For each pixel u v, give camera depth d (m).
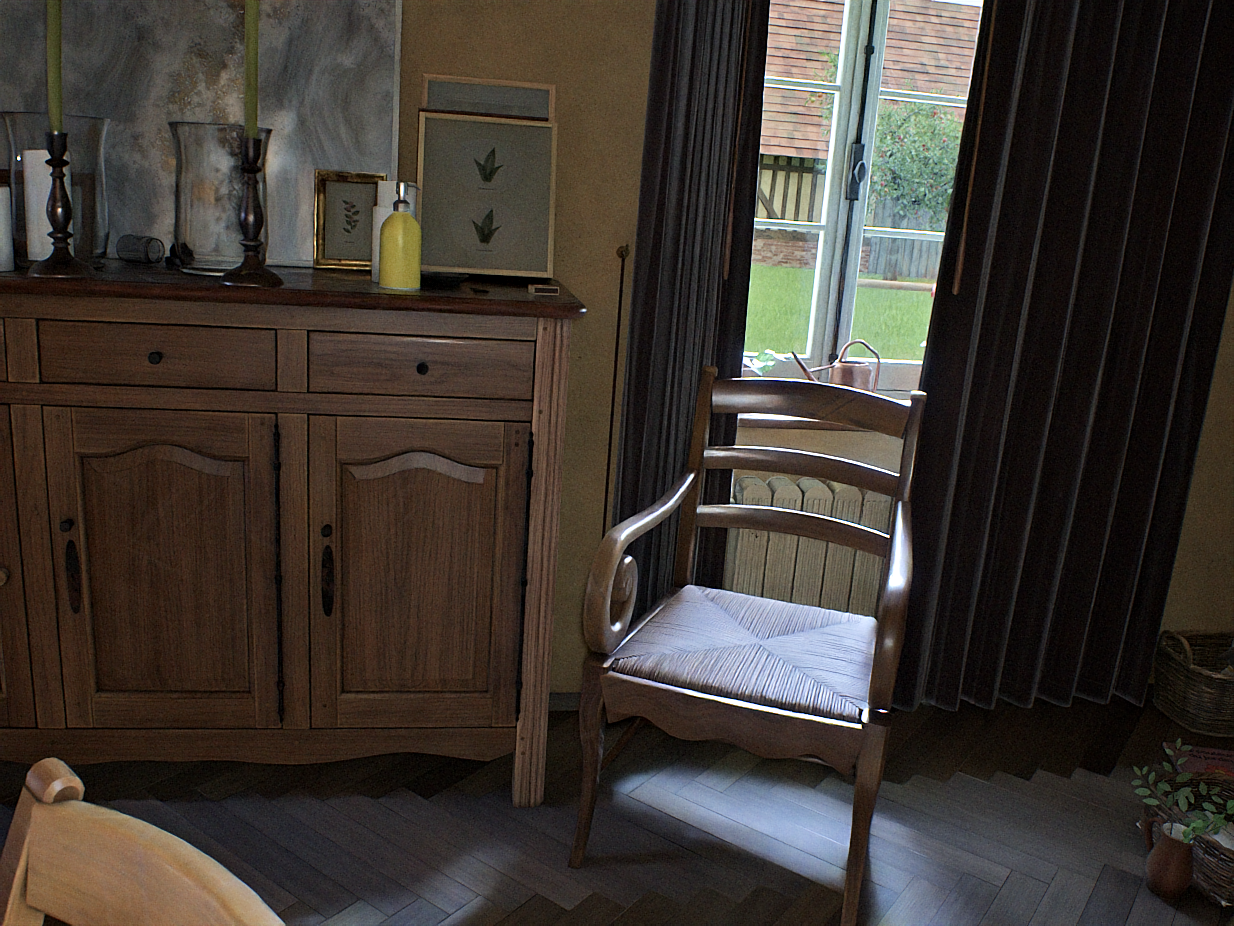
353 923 1.853
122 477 1.936
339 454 1.987
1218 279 2.588
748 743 1.888
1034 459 2.628
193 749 2.096
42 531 1.935
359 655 2.103
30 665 1.998
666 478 2.518
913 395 2.249
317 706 2.113
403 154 2.366
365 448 1.992
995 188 2.415
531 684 2.173
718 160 2.295
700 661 2.012
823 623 2.234
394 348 1.951
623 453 2.465
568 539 2.672
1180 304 2.590
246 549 2.013
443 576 2.087
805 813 2.306
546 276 2.290
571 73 2.377
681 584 2.425
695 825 2.232
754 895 2.016
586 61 2.376
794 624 2.222
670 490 2.297
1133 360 2.603
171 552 1.988
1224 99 2.447
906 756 2.579
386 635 2.101
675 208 2.320
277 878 1.956
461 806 2.237
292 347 1.921
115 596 1.992
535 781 2.238
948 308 2.525
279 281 1.930
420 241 2.014
